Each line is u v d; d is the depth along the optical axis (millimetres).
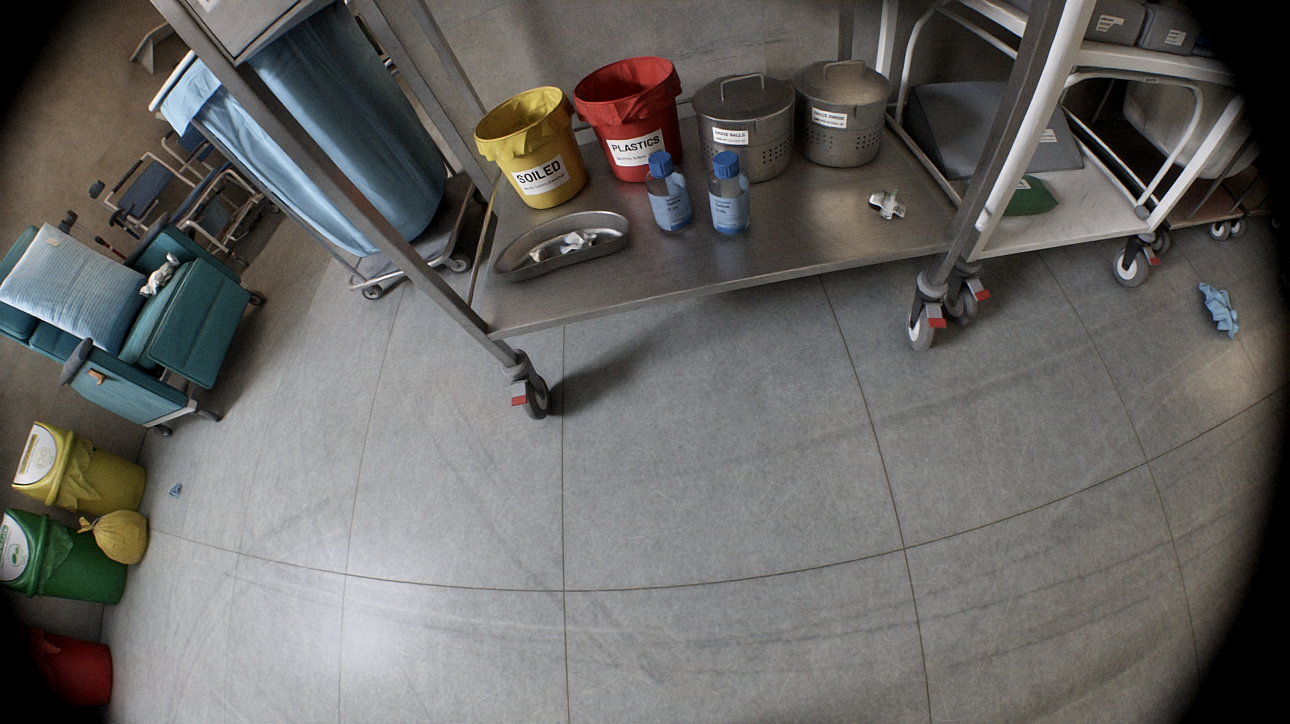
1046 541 454
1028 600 424
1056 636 376
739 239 603
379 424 970
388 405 993
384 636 686
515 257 700
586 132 917
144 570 1010
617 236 675
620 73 667
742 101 559
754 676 515
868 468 621
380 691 624
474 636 652
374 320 1192
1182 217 469
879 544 558
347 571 784
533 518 744
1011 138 330
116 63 1191
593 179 780
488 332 652
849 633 506
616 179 759
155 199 1369
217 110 562
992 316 666
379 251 1048
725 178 520
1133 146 596
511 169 682
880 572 536
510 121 722
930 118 653
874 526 574
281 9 202
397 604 717
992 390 604
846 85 524
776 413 717
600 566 668
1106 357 536
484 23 657
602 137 661
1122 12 195
